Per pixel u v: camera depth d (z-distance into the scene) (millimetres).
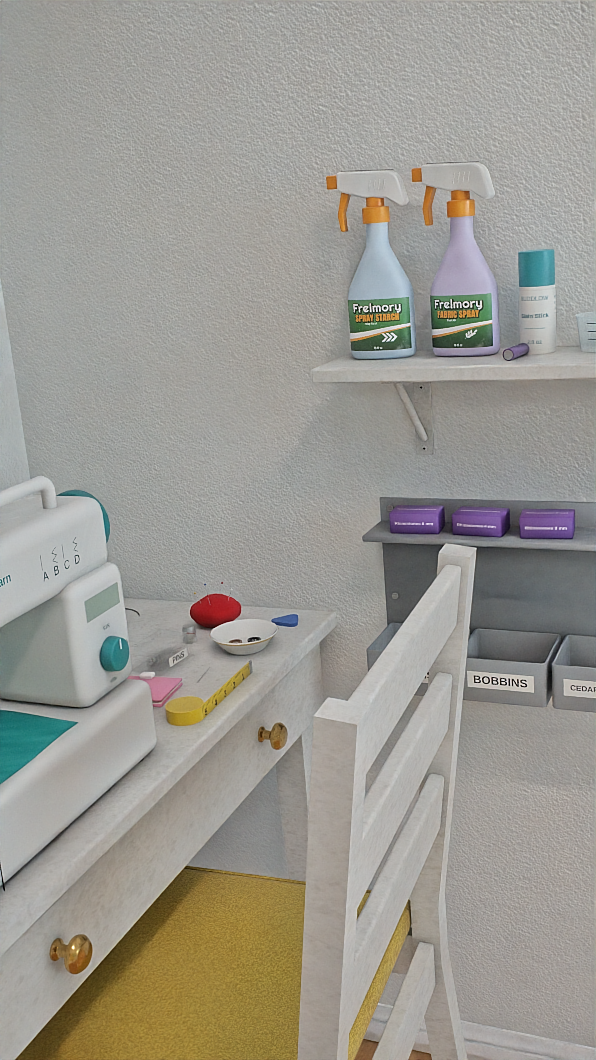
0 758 1038
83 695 1119
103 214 1591
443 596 1132
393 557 1564
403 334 1393
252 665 1429
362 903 1365
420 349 1471
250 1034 1169
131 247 1589
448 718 1258
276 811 1772
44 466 1754
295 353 1540
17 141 1611
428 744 1164
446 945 1386
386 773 1039
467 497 1504
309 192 1468
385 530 1505
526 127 1345
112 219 1588
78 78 1547
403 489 1536
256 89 1457
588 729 1532
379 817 990
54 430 1728
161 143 1528
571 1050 1683
